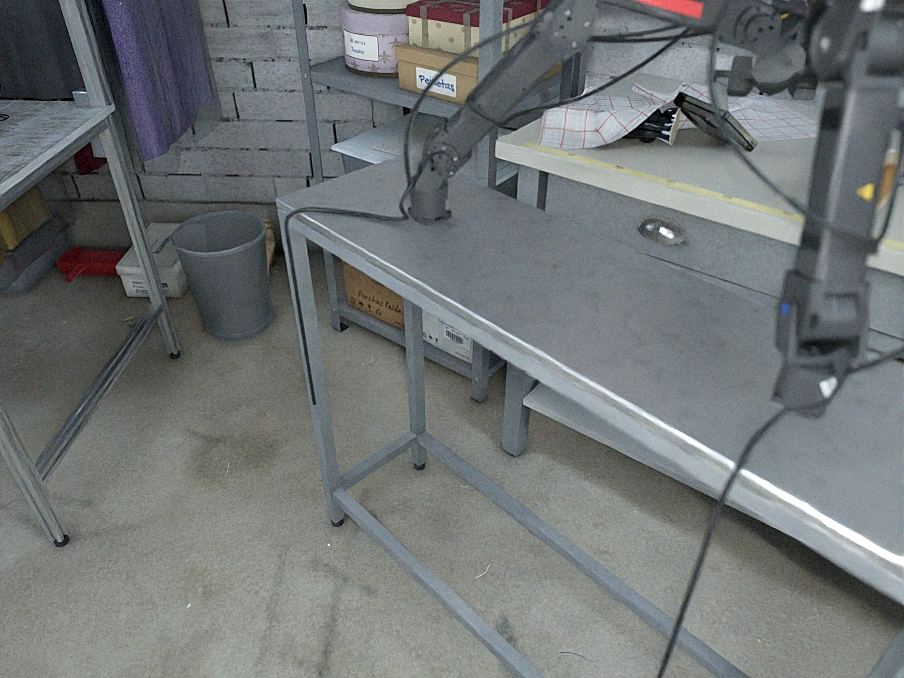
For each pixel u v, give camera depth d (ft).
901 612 4.993
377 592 5.120
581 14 3.017
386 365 7.242
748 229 3.753
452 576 5.228
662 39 3.520
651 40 3.519
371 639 4.827
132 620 4.941
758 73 3.247
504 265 3.344
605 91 5.317
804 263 2.379
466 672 4.641
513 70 3.221
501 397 6.843
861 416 2.501
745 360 2.759
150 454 6.229
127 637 4.838
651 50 5.746
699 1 3.027
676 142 4.482
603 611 4.998
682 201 3.910
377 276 3.481
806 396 2.454
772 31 3.055
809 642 4.811
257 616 4.966
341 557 5.362
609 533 5.543
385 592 5.120
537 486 5.932
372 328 7.315
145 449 6.278
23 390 6.924
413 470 6.077
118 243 9.193
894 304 3.616
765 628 4.894
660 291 3.161
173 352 7.271
